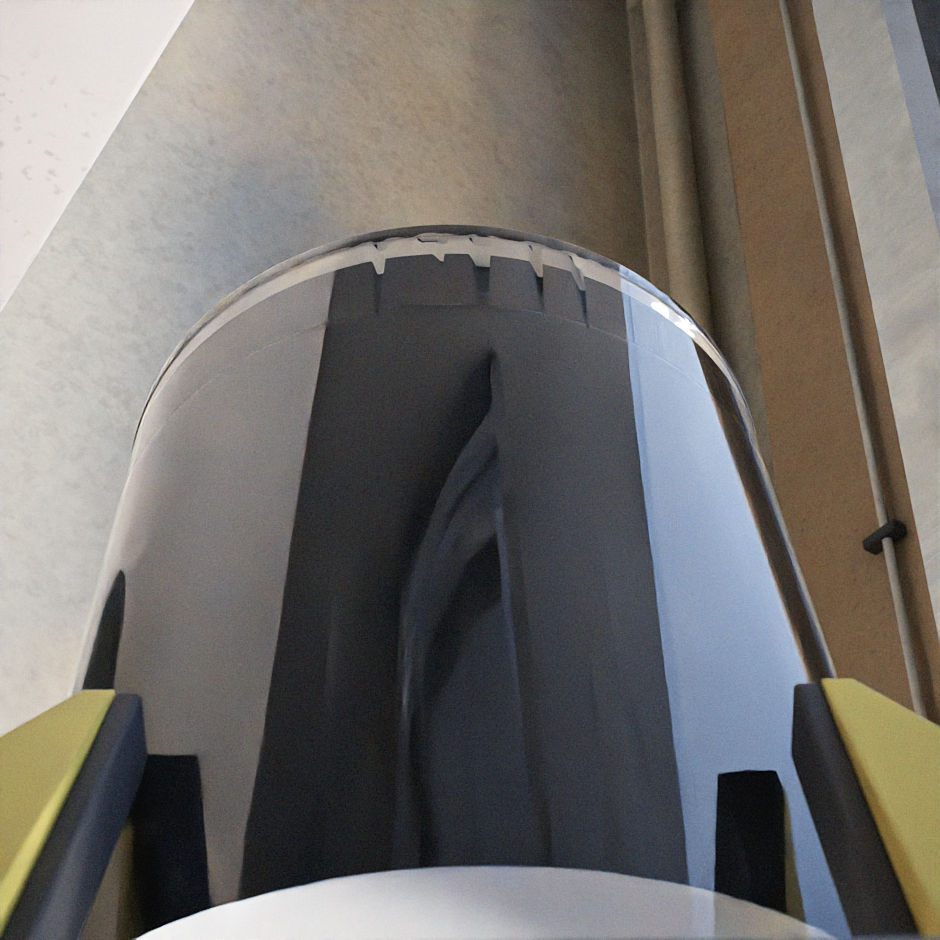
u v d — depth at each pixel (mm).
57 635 472
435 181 702
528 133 765
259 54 681
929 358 397
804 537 553
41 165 295
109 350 544
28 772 109
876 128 455
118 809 115
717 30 748
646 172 800
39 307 537
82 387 528
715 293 701
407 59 742
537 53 811
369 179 676
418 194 690
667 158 743
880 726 113
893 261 424
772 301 625
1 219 305
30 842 101
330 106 689
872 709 116
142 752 123
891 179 439
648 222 778
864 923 98
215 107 646
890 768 107
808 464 567
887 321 417
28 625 469
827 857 110
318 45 709
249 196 627
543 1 844
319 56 705
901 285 418
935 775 106
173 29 274
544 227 730
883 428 539
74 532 495
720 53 737
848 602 521
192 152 623
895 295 418
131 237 579
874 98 462
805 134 639
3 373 514
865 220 442
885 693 491
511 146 751
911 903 95
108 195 584
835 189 617
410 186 690
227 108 650
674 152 743
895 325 413
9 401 509
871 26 478
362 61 721
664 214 725
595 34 856
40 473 500
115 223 578
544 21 833
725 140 744
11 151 293
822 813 111
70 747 113
